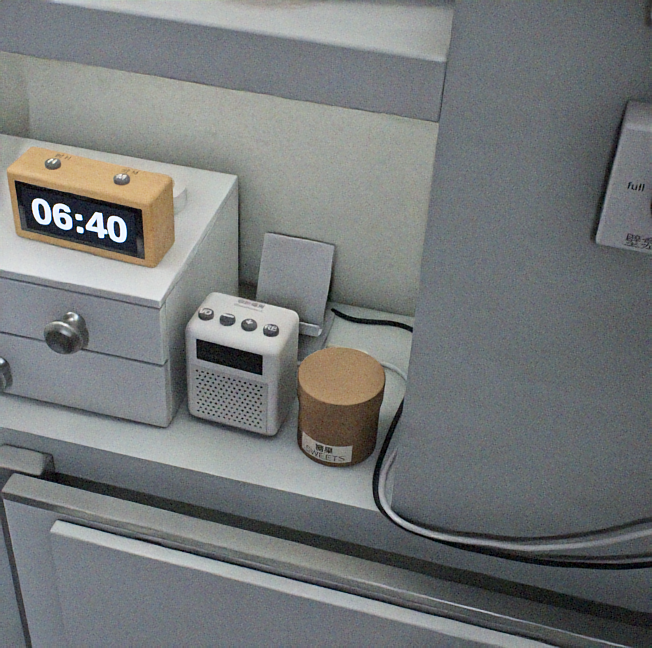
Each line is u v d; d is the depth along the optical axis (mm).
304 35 702
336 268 1148
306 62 710
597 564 892
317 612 929
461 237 763
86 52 746
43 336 982
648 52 653
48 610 1073
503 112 699
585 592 947
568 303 773
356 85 711
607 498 875
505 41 670
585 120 688
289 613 940
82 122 1117
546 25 658
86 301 943
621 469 853
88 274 945
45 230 965
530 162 715
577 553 921
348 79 710
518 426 853
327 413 948
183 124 1088
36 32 747
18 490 977
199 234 999
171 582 959
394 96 709
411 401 865
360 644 939
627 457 844
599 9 645
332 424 957
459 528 938
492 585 972
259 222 1137
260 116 1061
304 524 985
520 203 735
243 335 951
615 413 822
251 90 732
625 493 867
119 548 951
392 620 908
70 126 1124
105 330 959
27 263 953
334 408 942
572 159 706
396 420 1033
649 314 762
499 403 844
